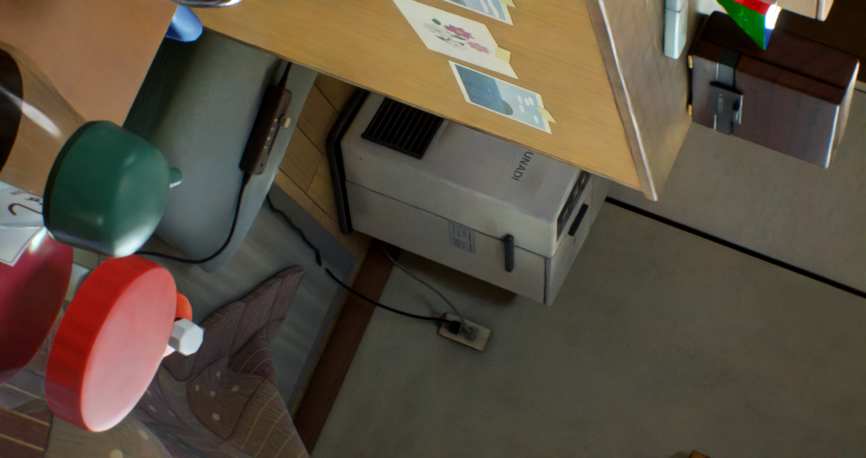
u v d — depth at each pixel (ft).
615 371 10.988
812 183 11.093
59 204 1.675
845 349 10.756
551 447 10.950
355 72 6.526
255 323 9.758
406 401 11.190
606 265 11.157
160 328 2.019
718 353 10.895
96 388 1.914
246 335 9.691
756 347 10.860
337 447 11.203
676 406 10.866
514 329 11.170
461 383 11.152
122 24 2.272
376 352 11.303
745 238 11.090
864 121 11.124
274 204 9.552
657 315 11.021
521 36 5.122
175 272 8.630
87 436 6.252
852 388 10.693
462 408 11.113
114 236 1.682
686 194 11.227
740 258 11.008
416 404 11.174
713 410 10.818
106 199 1.663
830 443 10.641
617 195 11.310
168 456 6.397
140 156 1.685
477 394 11.116
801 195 11.088
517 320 11.180
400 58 6.014
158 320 2.005
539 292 10.365
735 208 11.147
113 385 1.954
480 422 11.070
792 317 10.862
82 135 1.687
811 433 10.676
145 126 7.072
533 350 11.116
